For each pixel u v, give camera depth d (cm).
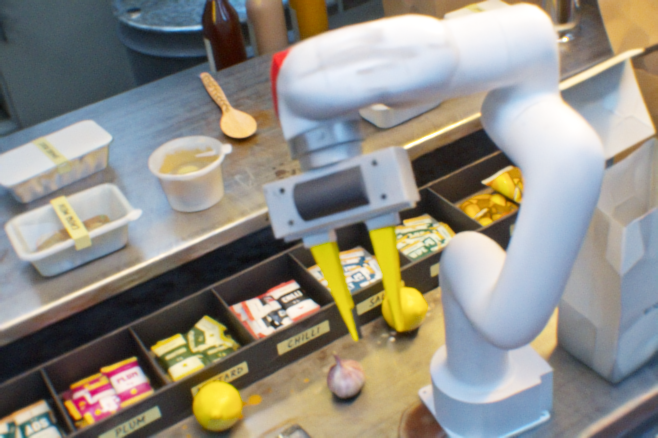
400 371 131.9
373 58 84.1
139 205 148.3
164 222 143.4
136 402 123.7
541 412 121.7
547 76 95.2
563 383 126.1
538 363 119.4
